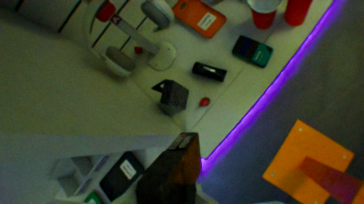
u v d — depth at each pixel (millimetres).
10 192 459
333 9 1178
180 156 182
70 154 196
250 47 470
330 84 1136
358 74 1068
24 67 204
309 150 1121
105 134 226
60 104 205
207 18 528
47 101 190
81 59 393
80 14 435
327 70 1154
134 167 540
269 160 1218
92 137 207
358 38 1090
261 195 1198
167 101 423
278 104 1252
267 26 457
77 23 445
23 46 241
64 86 245
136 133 293
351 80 1083
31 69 213
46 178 555
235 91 482
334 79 1129
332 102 1116
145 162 543
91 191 601
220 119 486
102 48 558
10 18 277
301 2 352
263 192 1196
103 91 337
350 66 1095
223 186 1301
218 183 1317
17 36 249
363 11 1088
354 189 484
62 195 651
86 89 291
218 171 1332
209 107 502
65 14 406
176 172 166
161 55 565
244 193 1241
